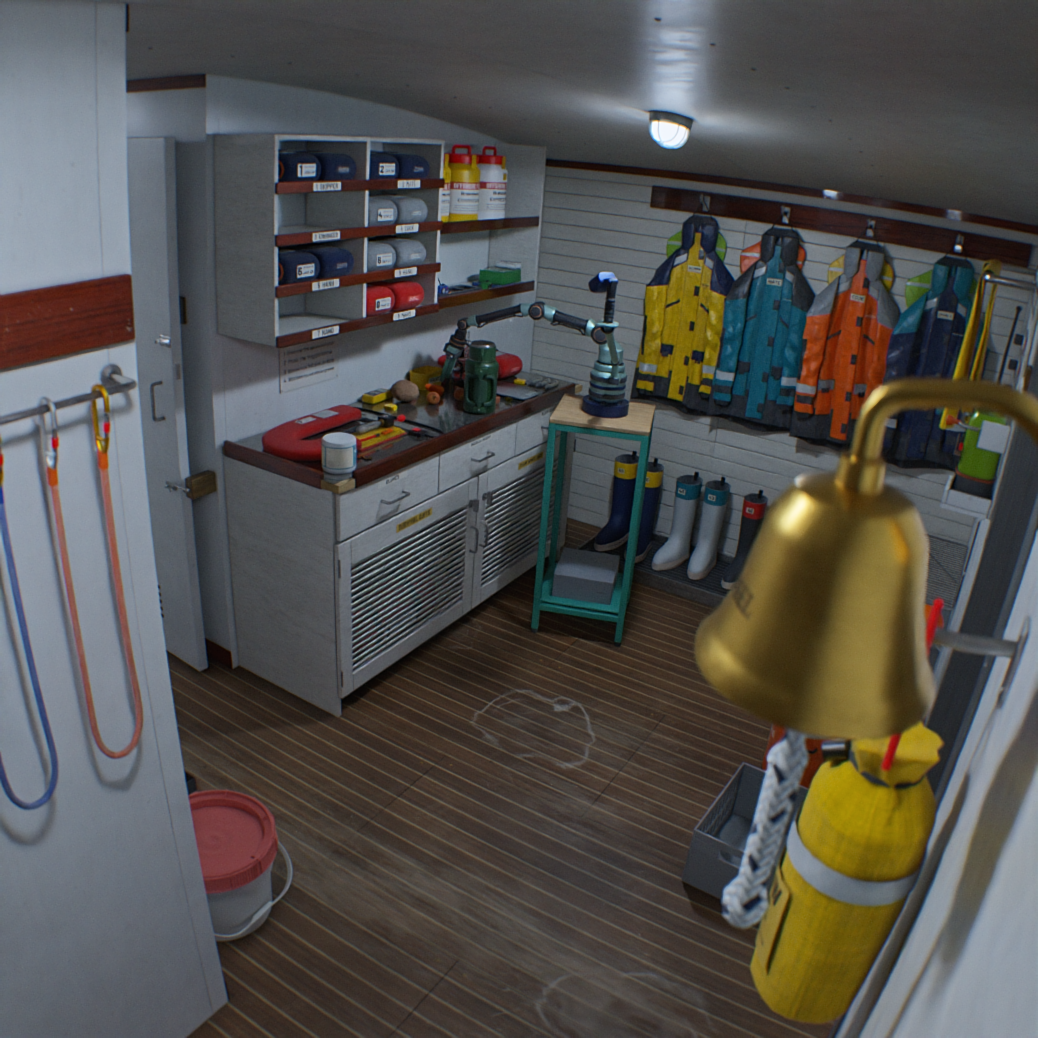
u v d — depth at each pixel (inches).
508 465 136.28
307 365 121.08
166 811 61.50
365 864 91.79
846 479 15.92
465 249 146.08
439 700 121.12
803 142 100.01
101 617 52.48
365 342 130.74
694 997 77.74
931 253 129.04
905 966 22.36
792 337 142.43
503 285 143.94
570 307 167.11
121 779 56.92
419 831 97.24
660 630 142.57
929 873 26.02
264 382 115.10
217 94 94.75
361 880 89.57
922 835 24.08
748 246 144.98
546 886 90.70
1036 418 13.85
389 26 54.87
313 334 105.04
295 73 90.63
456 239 143.12
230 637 122.03
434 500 120.92
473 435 124.10
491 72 80.33
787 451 152.56
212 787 100.67
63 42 39.70
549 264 166.63
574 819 100.75
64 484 47.80
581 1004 76.71
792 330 142.16
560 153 150.75
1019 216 115.86
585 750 112.93
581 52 62.36
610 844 97.15
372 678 124.15
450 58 72.37
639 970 80.70
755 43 48.94
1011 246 121.30
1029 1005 8.72
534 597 137.03
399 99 111.92
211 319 104.32
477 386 128.24
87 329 45.71
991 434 66.66
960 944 15.01
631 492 165.93
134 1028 63.15
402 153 115.01
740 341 146.08
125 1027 62.19
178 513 112.57
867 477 15.71
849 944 25.41
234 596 120.18
